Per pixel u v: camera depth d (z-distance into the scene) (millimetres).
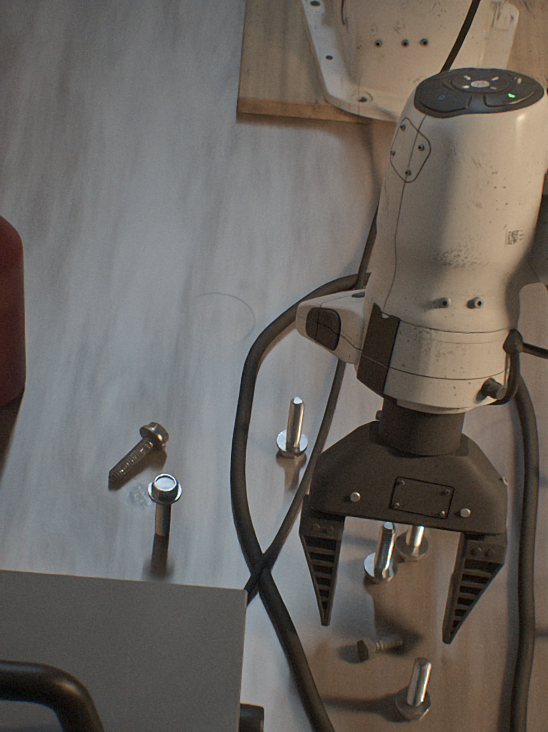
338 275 1385
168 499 1166
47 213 1408
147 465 1241
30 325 1324
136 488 1226
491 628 1169
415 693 1103
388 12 1471
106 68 1538
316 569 1120
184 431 1265
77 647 906
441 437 1069
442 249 1004
